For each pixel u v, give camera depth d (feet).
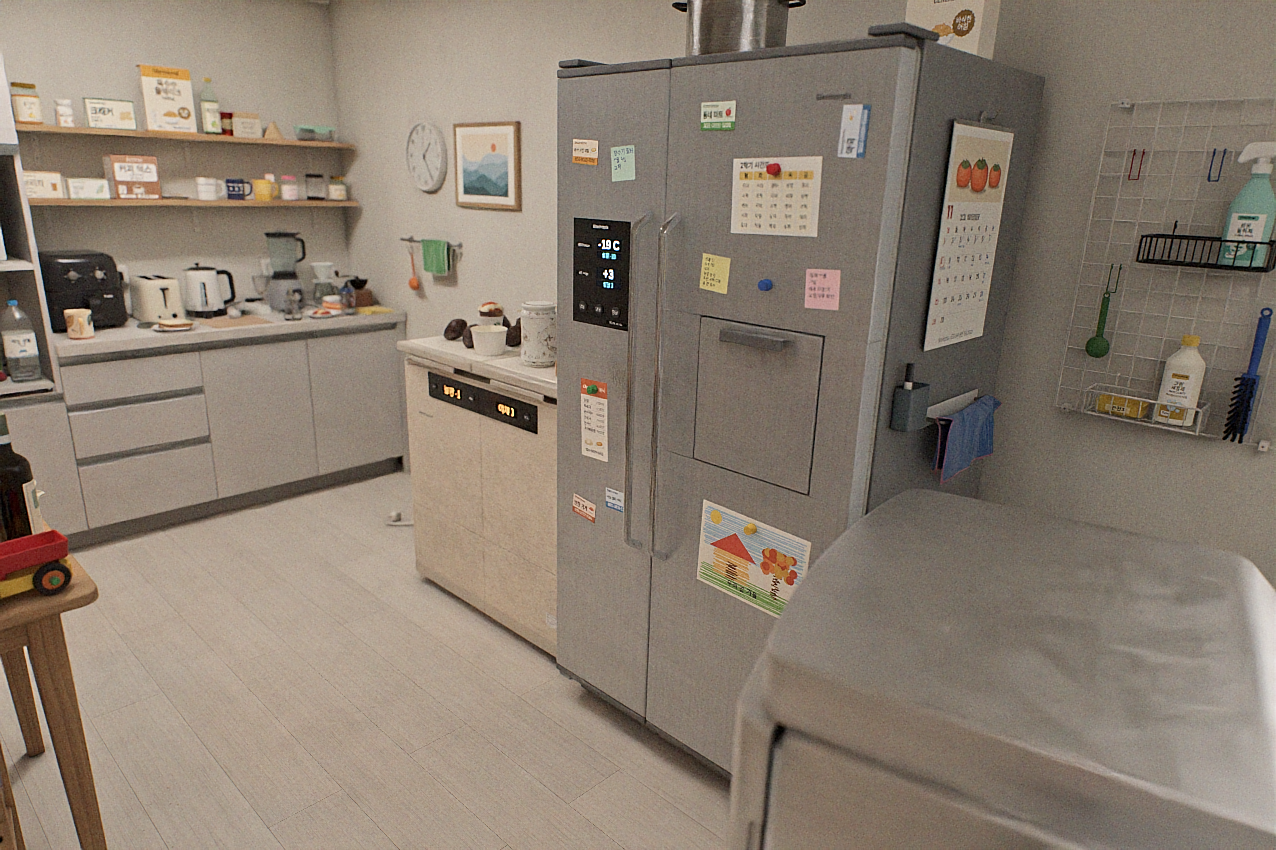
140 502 11.242
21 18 10.647
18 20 10.630
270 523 12.020
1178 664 3.292
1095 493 6.629
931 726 2.960
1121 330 6.275
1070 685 3.127
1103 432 6.501
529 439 8.256
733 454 5.991
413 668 8.602
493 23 10.631
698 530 6.400
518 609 8.995
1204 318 5.891
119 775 6.957
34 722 7.076
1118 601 3.791
